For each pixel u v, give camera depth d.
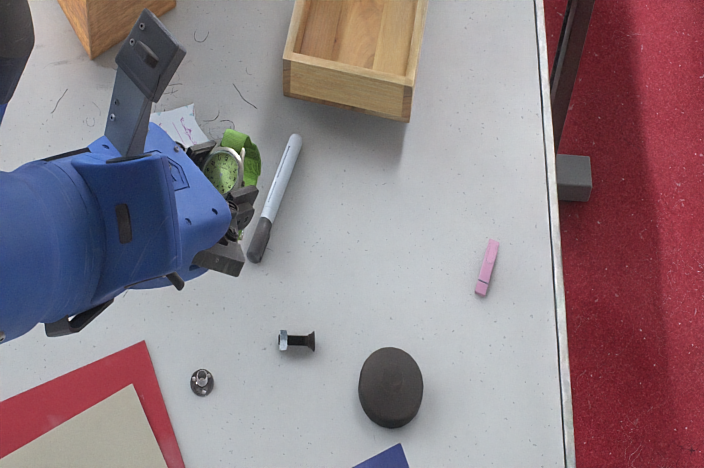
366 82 1.643
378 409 1.524
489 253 1.620
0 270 0.912
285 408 1.534
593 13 2.824
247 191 1.188
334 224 1.639
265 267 1.608
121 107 1.009
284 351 1.564
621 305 2.539
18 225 0.931
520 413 1.553
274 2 1.771
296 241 1.625
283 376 1.551
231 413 1.527
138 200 0.995
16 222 0.930
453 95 1.730
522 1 1.803
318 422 1.530
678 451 2.422
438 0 1.792
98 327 1.559
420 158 1.687
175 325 1.567
